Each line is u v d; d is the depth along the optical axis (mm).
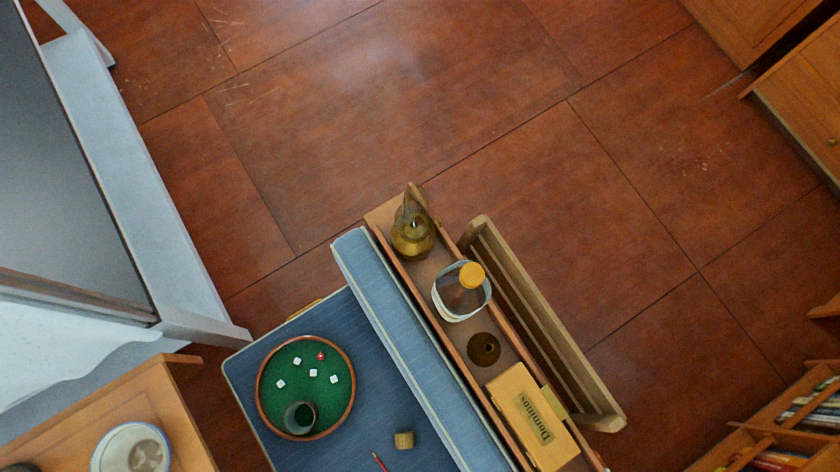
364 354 1330
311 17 2109
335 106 2003
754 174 1991
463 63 2077
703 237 1913
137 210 1617
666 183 1967
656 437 1714
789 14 1825
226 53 2058
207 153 1930
